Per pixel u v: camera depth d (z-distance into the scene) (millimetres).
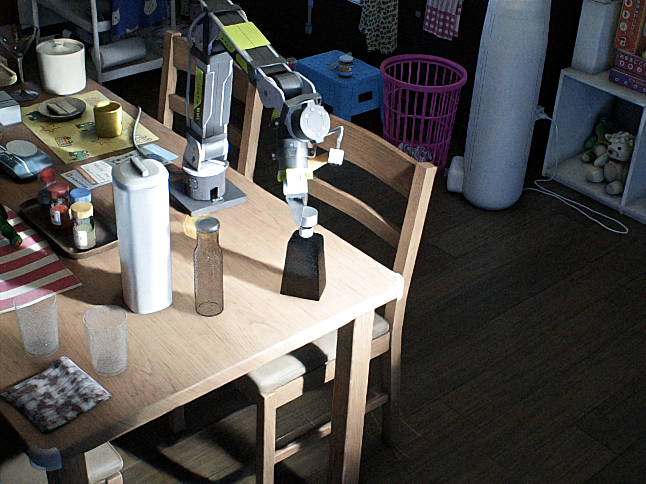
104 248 1921
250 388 2080
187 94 1981
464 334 2907
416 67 4058
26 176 2144
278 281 1872
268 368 2053
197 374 1624
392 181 2158
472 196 3556
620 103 3910
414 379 2716
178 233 2004
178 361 1651
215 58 1891
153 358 1654
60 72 2538
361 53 4300
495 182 3479
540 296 3098
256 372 2042
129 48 4291
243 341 1707
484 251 3315
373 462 2432
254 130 2507
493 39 3242
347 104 3978
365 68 4085
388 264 3216
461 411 2611
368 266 1932
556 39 3599
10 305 1757
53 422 1497
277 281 1872
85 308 1766
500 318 2985
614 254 3339
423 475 2401
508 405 2640
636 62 3393
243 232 2020
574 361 2819
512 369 2774
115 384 1592
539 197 3665
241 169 2558
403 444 2492
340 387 2032
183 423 2486
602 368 2797
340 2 4296
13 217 2020
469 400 2651
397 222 3453
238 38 1779
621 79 3452
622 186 3620
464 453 2474
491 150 3416
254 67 1718
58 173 2201
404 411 2600
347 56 3966
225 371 1639
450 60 3749
